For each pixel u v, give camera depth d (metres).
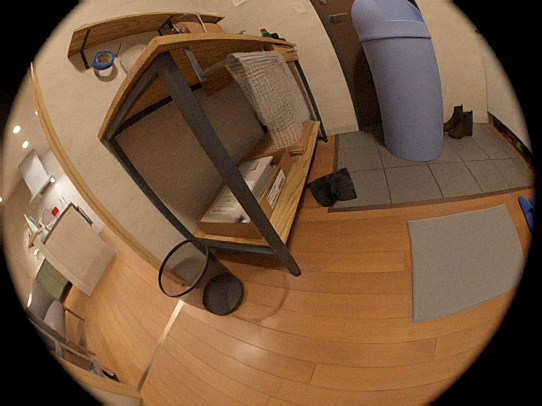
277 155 0.956
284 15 0.863
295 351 0.436
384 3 0.346
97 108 0.441
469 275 0.280
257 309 0.625
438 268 0.394
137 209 0.625
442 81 0.702
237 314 0.633
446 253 0.407
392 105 0.737
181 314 0.709
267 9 0.849
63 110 0.297
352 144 1.241
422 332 0.276
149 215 0.672
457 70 0.538
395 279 0.477
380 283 0.498
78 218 1.207
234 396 0.324
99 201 0.472
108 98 0.478
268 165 0.914
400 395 0.134
